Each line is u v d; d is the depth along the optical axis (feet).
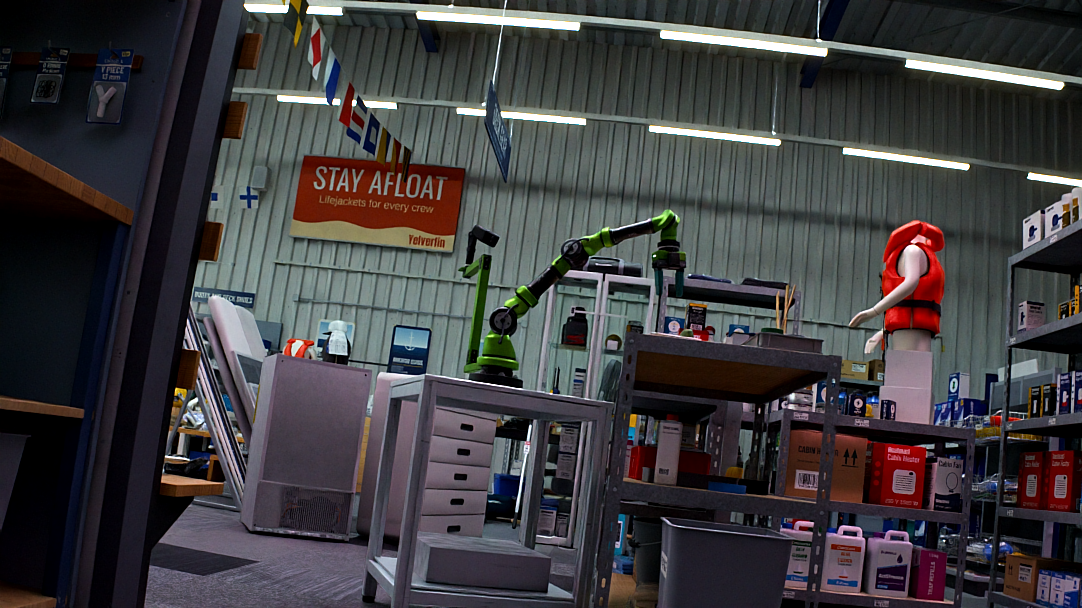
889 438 15.273
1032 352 34.493
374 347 36.705
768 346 8.003
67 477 5.198
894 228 35.761
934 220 35.676
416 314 36.670
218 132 6.624
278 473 13.533
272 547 12.203
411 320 36.749
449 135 37.902
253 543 12.294
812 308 35.526
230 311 18.431
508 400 8.102
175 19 5.779
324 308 37.027
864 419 12.617
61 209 5.281
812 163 36.358
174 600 7.701
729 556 6.345
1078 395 11.939
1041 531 16.736
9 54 5.704
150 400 5.626
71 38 5.833
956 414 22.336
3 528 5.316
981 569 18.604
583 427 18.597
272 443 13.532
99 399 5.399
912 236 13.575
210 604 7.807
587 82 37.678
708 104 37.104
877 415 14.737
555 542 18.200
